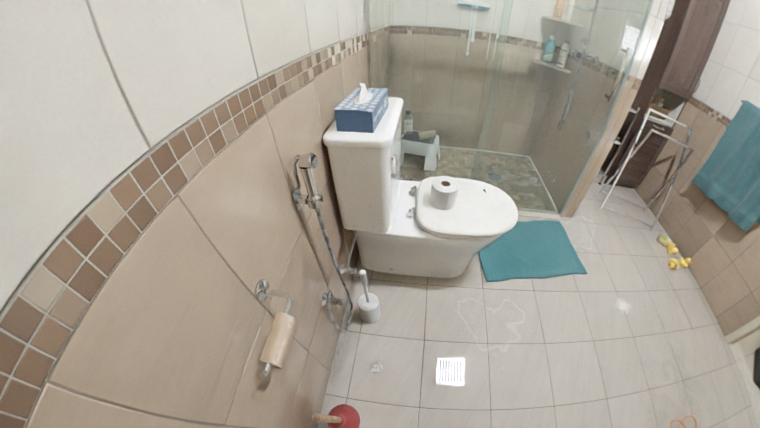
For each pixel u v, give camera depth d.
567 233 1.549
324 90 0.693
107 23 0.117
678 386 0.746
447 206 1.007
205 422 0.276
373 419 0.834
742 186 0.812
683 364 0.818
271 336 0.396
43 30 0.064
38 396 0.070
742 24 0.583
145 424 0.173
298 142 0.585
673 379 0.780
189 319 0.279
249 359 0.420
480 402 0.874
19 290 0.075
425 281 1.307
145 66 0.176
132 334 0.186
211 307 0.326
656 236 1.516
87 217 0.142
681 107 1.297
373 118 0.689
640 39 0.772
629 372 0.867
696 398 0.669
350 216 0.933
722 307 0.918
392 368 0.989
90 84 0.122
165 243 0.243
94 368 0.132
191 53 0.232
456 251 1.069
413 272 1.301
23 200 0.081
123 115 0.166
